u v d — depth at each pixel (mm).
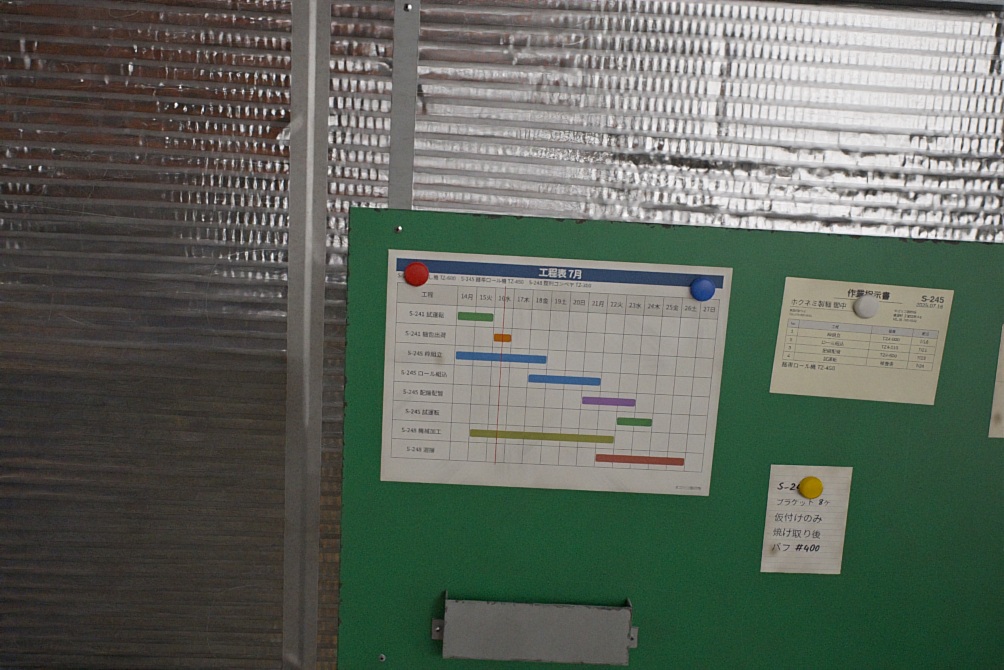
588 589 1155
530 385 1102
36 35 1031
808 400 1113
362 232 1063
